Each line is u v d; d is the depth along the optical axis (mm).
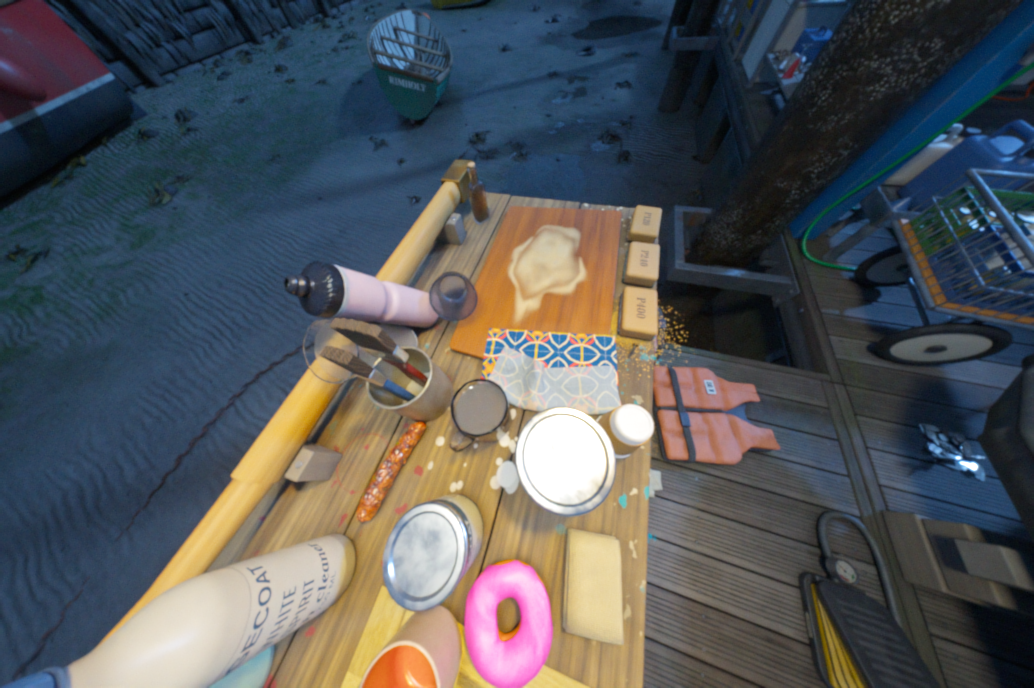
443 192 562
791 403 1115
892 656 669
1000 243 826
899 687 627
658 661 780
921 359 1101
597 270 514
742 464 1017
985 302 864
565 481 244
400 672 267
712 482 996
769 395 1146
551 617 283
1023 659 726
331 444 398
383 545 329
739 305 2097
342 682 272
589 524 322
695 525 934
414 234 496
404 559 243
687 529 931
